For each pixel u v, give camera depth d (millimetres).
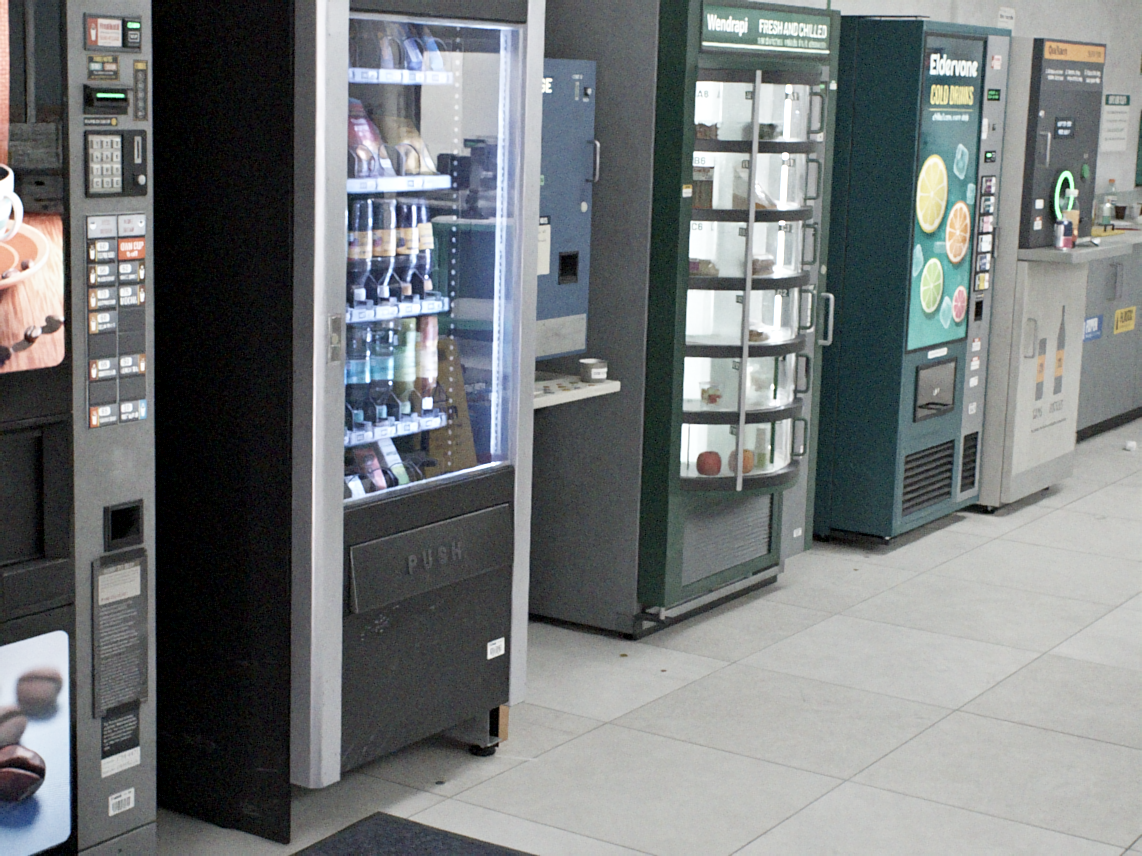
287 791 4010
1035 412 7501
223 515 4003
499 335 4398
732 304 6035
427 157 4373
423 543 4160
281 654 3964
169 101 3938
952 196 6818
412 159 4345
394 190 4259
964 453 7218
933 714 5035
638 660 5422
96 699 3559
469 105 4401
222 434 3976
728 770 4572
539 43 4298
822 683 5267
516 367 4391
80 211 3392
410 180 4302
